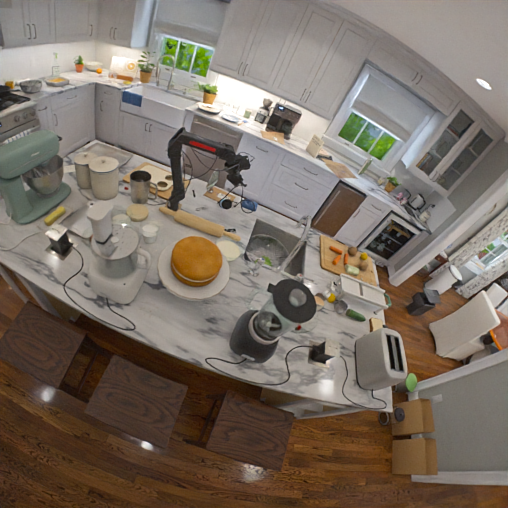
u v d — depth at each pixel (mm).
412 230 2678
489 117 1710
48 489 746
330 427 1584
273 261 1515
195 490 1043
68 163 1167
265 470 1248
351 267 1391
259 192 2897
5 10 968
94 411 730
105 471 940
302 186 2708
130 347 1497
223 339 892
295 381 873
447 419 1455
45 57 1735
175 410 860
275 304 631
